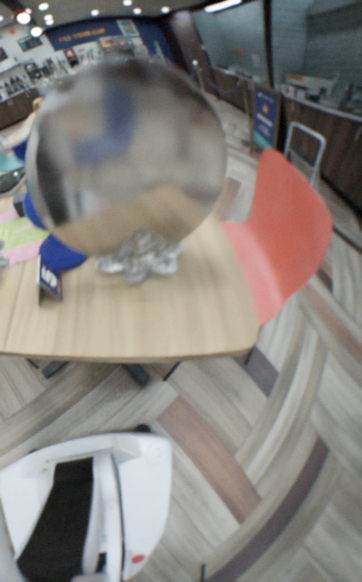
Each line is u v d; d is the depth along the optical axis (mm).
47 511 285
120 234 300
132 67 118
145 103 147
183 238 278
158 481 312
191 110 128
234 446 339
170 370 663
